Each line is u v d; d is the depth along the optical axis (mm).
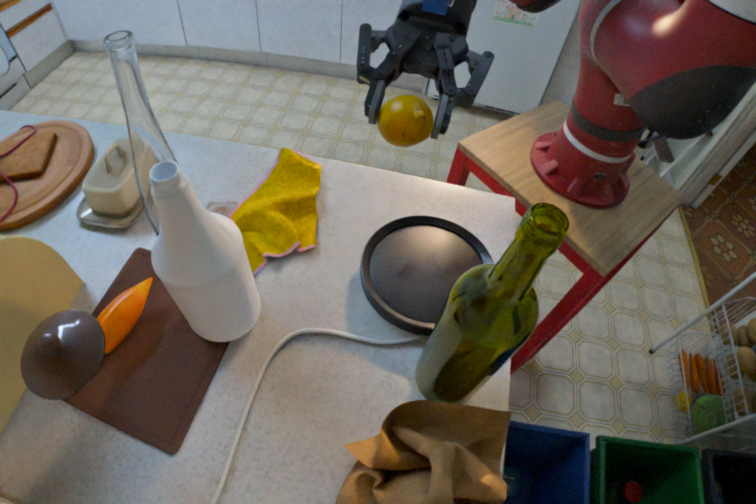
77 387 311
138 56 2479
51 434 404
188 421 434
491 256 602
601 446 1022
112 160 578
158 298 516
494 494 387
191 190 336
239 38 2235
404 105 348
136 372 458
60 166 618
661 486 1100
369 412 463
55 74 2348
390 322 525
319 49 2218
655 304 1672
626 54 439
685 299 1700
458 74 2092
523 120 867
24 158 602
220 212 608
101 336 340
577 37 1856
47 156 620
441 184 678
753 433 1205
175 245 357
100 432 415
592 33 495
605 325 1595
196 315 424
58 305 473
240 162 672
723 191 2184
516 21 1795
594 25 486
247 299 452
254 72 2402
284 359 490
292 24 2117
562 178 753
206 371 469
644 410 1396
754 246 1946
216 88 2287
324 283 554
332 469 423
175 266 368
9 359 398
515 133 837
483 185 1985
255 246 562
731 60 331
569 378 1456
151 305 509
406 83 2364
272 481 410
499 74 2040
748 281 1081
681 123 411
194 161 666
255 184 646
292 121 2148
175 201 324
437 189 670
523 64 1964
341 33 2117
